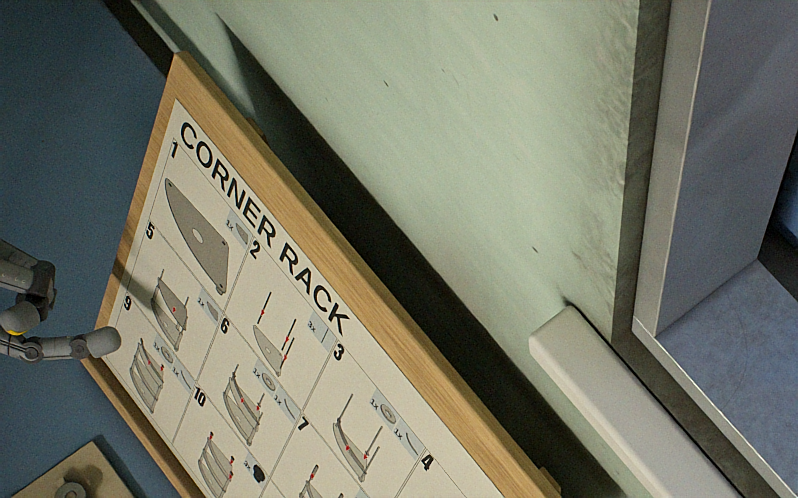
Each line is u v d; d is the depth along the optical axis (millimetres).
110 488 1170
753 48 454
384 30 666
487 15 532
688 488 656
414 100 702
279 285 983
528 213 659
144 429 1169
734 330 662
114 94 1307
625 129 486
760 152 546
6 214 1265
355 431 978
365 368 946
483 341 957
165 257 1073
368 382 949
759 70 474
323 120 933
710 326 663
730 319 664
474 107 623
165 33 1302
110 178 1277
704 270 626
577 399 677
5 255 1058
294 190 941
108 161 1283
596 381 675
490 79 578
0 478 1179
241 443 1087
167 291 1088
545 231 654
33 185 1275
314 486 1036
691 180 516
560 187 591
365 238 1097
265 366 1029
